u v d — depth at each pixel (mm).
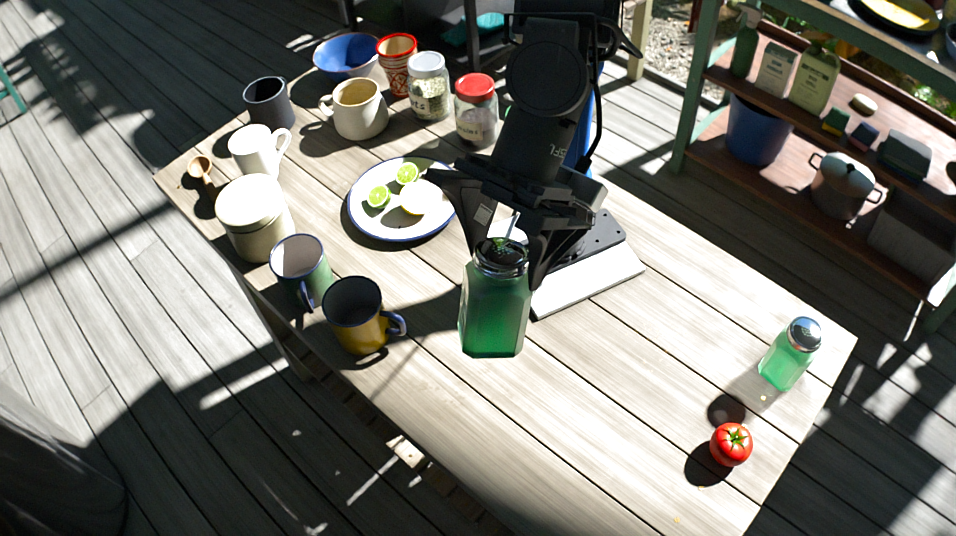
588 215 863
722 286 942
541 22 416
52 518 1205
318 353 913
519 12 485
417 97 1144
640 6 2235
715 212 2079
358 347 876
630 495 758
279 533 1491
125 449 1628
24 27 3385
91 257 2081
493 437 816
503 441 812
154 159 2383
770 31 1956
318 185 1107
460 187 540
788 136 1931
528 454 800
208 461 1611
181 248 2083
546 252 554
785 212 1922
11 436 1085
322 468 1601
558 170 573
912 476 1471
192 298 1950
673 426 811
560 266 956
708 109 2407
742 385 840
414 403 850
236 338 1854
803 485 1498
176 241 2104
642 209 1042
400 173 1079
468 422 831
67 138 2538
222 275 2002
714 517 731
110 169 2371
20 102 2660
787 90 1765
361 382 872
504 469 789
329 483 1575
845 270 1918
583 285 943
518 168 505
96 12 3326
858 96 1712
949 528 1361
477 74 1084
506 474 785
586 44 453
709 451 786
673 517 736
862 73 1791
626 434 809
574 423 823
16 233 2186
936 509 1401
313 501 1545
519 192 486
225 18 3046
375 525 1505
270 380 1764
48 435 1243
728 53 1881
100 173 2362
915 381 1647
